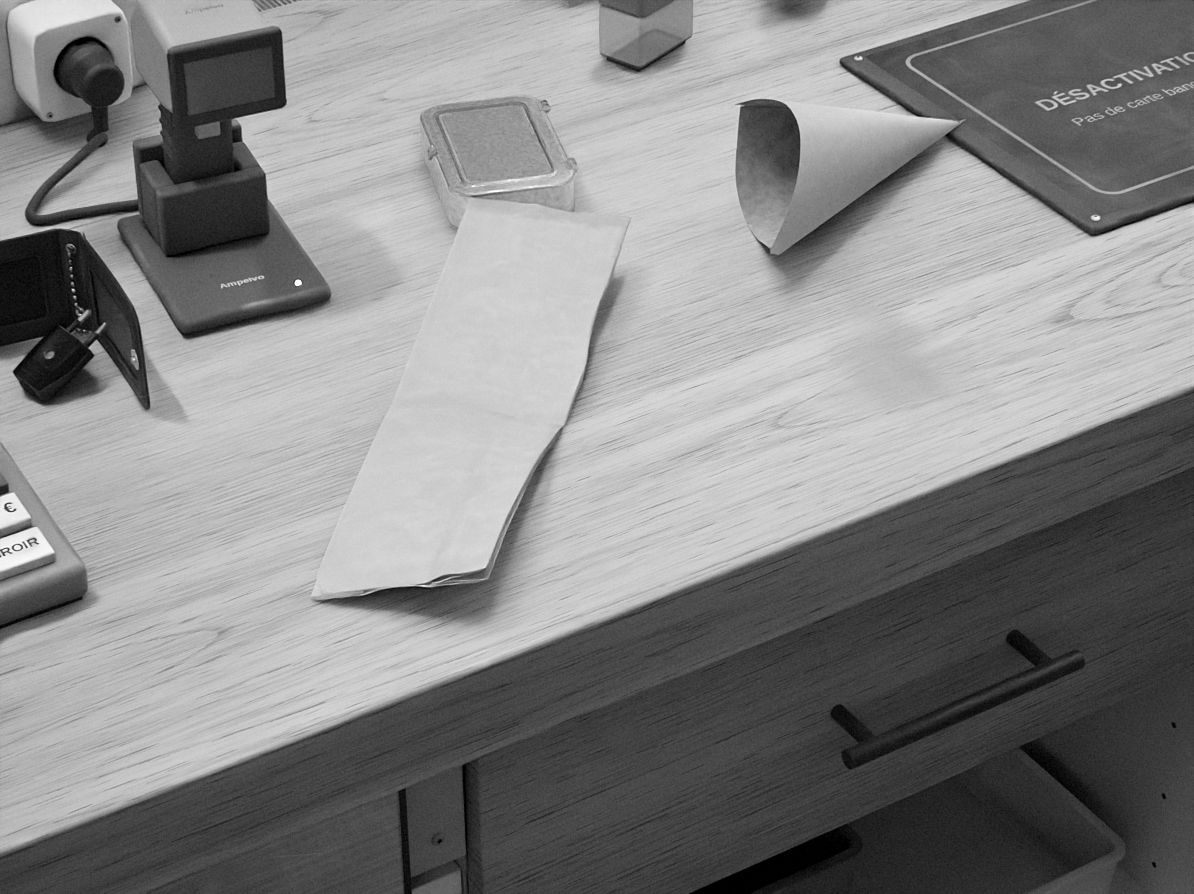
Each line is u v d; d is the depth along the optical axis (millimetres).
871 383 1715
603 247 1774
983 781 2205
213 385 1718
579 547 1589
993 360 1734
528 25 2085
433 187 1901
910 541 1641
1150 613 1838
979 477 1646
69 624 1538
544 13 2100
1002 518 1674
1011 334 1757
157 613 1545
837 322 1768
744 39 2066
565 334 1726
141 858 1447
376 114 1981
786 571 1598
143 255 1813
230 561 1581
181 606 1549
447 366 1712
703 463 1651
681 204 1882
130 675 1504
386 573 1547
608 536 1597
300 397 1707
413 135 1957
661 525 1605
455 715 1515
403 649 1520
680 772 1670
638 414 1691
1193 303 1784
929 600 1714
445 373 1708
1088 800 2160
